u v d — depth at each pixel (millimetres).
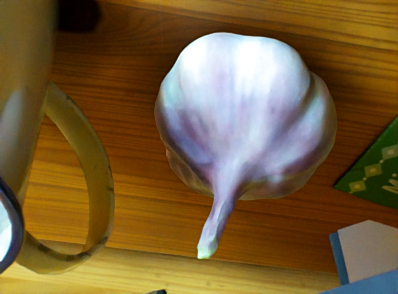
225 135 188
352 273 118
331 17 204
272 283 328
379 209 277
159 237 294
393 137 242
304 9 202
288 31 208
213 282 322
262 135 186
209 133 190
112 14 204
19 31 164
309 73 193
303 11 202
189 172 204
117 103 232
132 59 217
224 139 189
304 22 205
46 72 177
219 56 188
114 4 201
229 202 187
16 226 147
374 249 123
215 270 326
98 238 185
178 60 197
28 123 159
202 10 202
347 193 269
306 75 192
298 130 190
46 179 264
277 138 187
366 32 208
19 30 164
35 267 173
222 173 191
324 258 306
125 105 233
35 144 167
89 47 213
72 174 262
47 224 288
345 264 122
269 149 188
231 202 188
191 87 189
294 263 310
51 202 276
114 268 316
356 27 206
